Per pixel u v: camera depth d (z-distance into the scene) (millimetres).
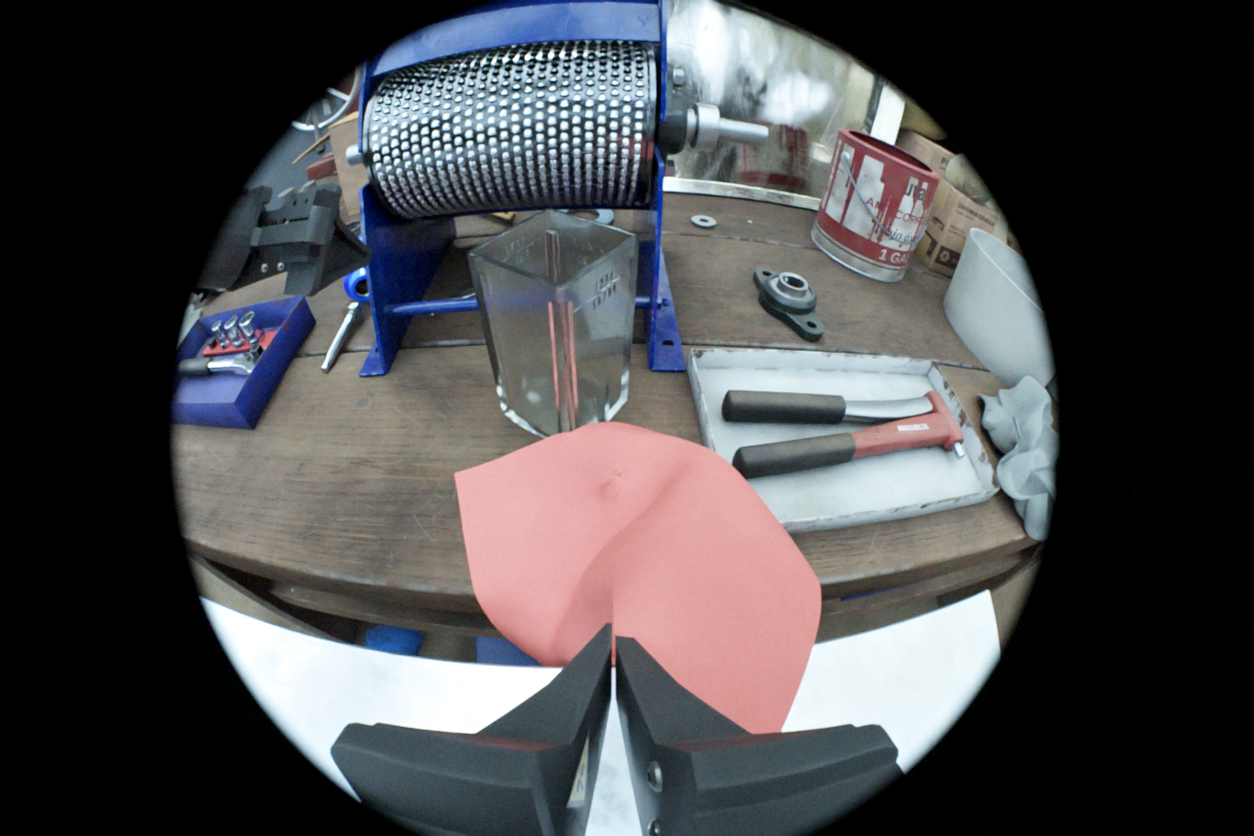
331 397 367
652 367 390
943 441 333
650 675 82
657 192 311
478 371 389
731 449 342
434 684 197
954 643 203
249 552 263
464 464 328
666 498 188
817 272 524
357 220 593
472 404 365
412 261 420
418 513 300
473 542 285
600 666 86
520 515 292
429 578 271
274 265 223
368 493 308
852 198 470
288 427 344
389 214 338
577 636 191
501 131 273
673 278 488
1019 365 386
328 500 301
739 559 152
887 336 450
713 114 314
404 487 313
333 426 346
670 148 337
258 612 945
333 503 300
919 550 286
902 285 534
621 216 589
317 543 277
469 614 660
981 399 397
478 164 295
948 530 295
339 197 164
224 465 311
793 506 311
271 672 180
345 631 916
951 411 370
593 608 163
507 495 300
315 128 689
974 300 422
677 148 337
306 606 676
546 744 51
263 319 427
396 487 312
